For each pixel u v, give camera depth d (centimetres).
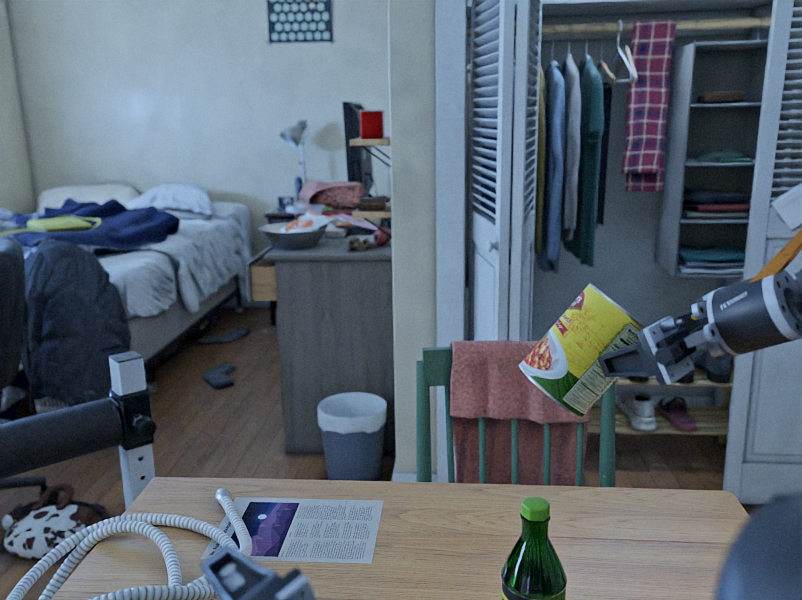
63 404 299.4
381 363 289.5
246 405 352.1
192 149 505.7
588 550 104.1
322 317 286.7
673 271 271.9
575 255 281.9
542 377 67.5
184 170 509.7
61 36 494.2
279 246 290.2
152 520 111.5
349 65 484.2
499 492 120.0
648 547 104.7
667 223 279.6
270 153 502.2
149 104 500.5
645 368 61.2
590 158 260.1
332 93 489.4
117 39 491.8
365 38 479.4
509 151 195.7
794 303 57.8
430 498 118.4
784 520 23.9
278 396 362.5
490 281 216.4
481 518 112.5
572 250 290.1
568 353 66.9
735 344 59.4
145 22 487.7
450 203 234.9
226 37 486.0
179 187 475.7
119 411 174.5
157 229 389.3
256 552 104.8
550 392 67.1
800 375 244.8
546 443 150.7
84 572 101.3
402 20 224.5
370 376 291.1
